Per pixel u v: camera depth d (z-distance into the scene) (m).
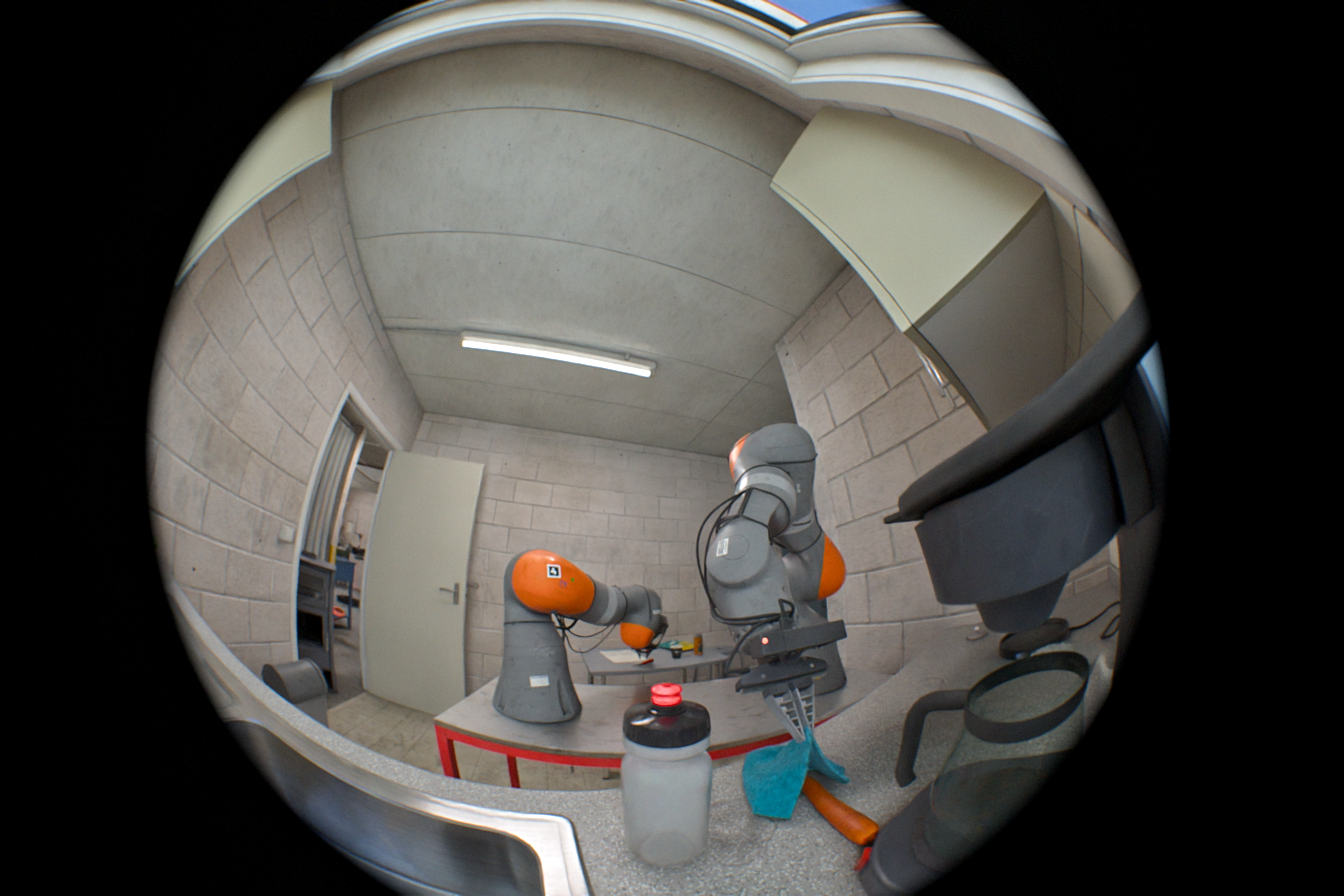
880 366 0.940
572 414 2.345
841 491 1.084
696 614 2.321
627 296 1.356
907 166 0.180
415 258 0.928
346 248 0.643
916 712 0.097
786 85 0.249
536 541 2.151
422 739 0.743
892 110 0.128
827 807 0.098
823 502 1.172
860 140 0.239
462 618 1.502
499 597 1.860
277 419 0.512
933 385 0.703
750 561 0.376
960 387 0.340
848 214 0.325
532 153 0.644
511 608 0.630
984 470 0.073
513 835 0.076
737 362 1.802
